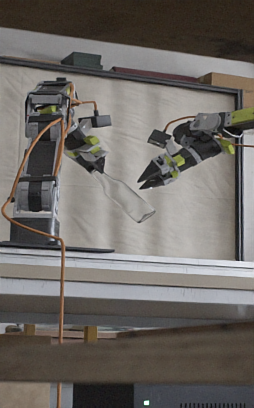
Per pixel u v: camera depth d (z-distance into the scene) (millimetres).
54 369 327
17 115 3197
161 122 3391
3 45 7150
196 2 521
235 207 3430
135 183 3311
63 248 2010
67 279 2067
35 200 2164
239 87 7502
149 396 2323
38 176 2196
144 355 275
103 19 547
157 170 2639
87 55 7089
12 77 3219
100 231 3232
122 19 547
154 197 3331
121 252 3242
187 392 2362
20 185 2172
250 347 232
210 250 3382
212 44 585
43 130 2238
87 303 2663
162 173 2665
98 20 549
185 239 3349
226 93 3502
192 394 2366
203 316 3123
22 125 3195
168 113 3408
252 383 230
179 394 2354
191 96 3467
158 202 3329
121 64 7476
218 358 243
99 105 3314
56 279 2058
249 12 534
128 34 570
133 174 3313
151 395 2326
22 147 3180
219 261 2226
